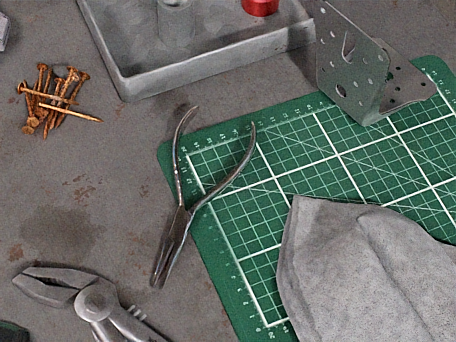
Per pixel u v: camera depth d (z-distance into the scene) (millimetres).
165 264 565
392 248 537
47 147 616
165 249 563
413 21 692
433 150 617
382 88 574
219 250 568
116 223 581
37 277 548
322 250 548
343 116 633
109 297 538
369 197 593
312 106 637
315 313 521
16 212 585
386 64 551
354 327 515
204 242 572
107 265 563
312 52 671
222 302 547
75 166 607
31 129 617
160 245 573
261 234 576
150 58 661
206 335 537
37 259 565
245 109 638
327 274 532
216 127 625
